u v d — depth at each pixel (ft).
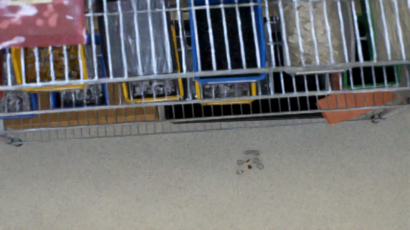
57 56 6.857
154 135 10.321
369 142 10.309
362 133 10.321
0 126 10.335
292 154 10.295
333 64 5.431
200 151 10.300
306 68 5.496
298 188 10.250
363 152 10.296
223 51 6.868
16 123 9.121
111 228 10.200
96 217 10.214
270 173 10.270
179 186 10.254
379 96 9.278
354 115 9.255
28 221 10.208
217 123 10.336
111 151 10.301
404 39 6.822
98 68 8.367
